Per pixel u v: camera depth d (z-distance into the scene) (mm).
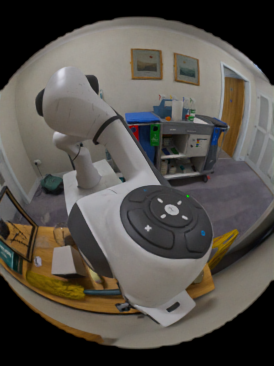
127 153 206
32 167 1692
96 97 173
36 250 330
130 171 218
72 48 603
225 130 1232
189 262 55
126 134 204
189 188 1708
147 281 60
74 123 173
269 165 1479
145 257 56
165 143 1535
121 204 82
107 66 999
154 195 91
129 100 1377
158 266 55
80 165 644
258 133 1623
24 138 1311
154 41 749
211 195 1582
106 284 283
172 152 1446
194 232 66
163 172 1576
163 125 1116
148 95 1358
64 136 507
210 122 1180
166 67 1081
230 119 2102
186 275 57
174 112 1105
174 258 56
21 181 1356
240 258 796
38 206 1487
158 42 762
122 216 73
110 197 121
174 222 71
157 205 82
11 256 204
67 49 578
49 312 66
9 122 850
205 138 1255
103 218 97
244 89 1227
